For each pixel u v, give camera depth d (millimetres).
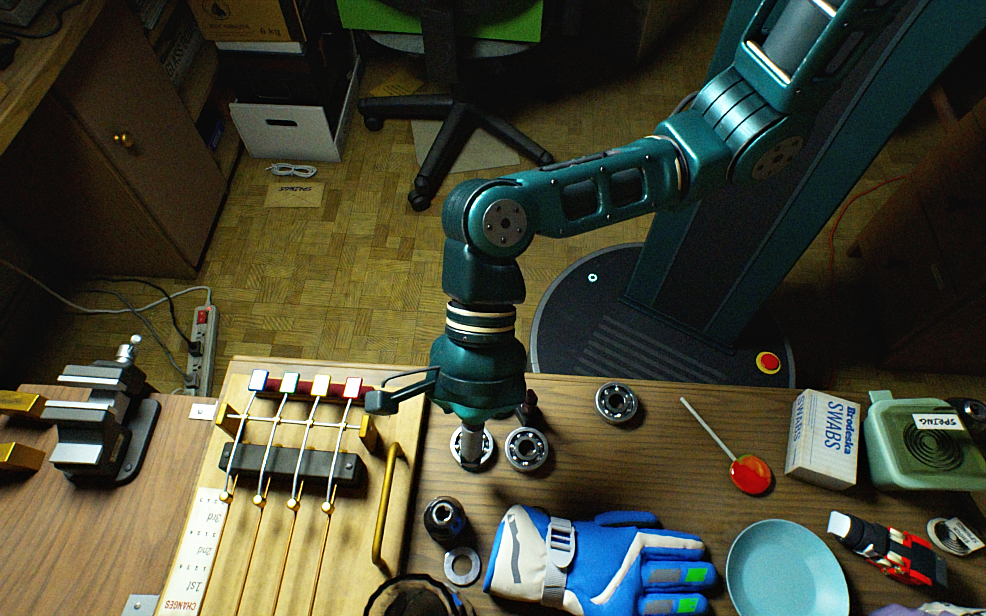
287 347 1478
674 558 592
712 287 1085
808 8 451
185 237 1477
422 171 1629
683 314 1195
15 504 657
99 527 643
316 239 1643
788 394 706
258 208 1697
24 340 1478
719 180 550
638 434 680
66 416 620
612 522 610
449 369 505
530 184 477
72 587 616
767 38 497
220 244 1633
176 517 649
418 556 614
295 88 1588
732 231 955
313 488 628
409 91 1942
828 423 644
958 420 595
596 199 512
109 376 643
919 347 1340
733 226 945
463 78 1645
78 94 1085
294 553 595
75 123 1104
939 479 589
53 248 1483
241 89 1606
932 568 583
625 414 683
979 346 1318
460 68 1392
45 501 657
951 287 1196
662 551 588
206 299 1545
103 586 615
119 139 1188
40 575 622
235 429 640
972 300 1168
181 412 710
